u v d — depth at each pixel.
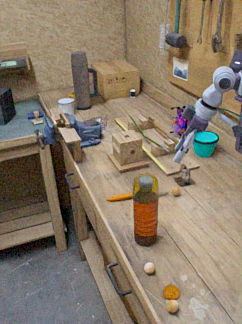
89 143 1.406
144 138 1.433
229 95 1.232
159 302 0.746
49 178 1.810
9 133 1.652
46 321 1.689
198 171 1.214
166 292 0.761
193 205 1.045
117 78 1.854
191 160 1.260
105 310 1.737
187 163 1.242
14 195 2.370
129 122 1.473
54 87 2.096
